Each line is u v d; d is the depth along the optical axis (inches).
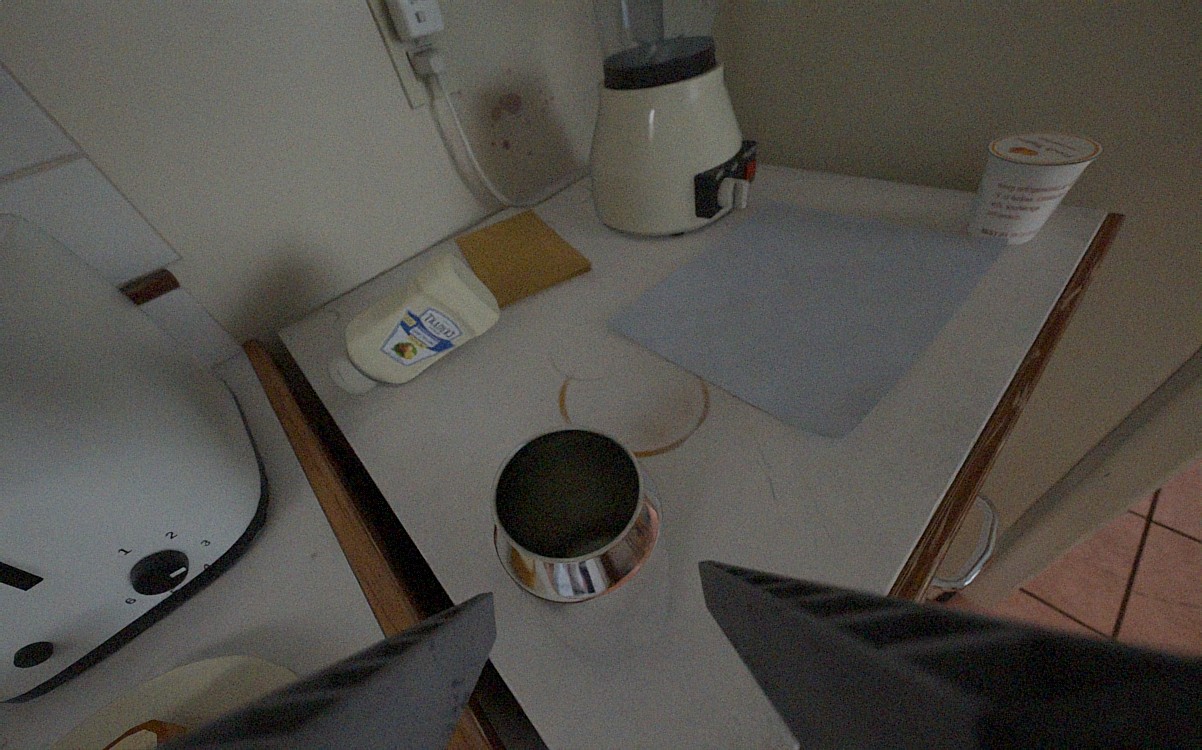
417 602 10.99
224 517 10.73
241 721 2.20
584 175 26.25
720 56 23.84
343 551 11.07
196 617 10.46
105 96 14.18
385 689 2.44
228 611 10.42
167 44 14.58
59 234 14.62
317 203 19.33
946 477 9.70
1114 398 19.95
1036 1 15.14
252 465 12.48
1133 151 15.49
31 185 13.81
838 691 2.07
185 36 14.77
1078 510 23.96
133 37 14.06
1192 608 34.41
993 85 17.04
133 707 8.62
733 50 23.18
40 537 8.29
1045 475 24.16
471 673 3.85
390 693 2.48
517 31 21.92
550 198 25.09
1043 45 15.58
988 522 13.29
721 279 16.40
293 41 16.60
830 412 11.35
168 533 9.68
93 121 14.23
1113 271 17.60
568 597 5.66
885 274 14.86
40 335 8.18
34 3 12.62
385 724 2.39
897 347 12.51
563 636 7.27
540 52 23.16
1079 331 19.48
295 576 10.75
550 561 5.39
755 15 21.52
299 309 20.64
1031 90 16.40
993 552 12.69
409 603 10.22
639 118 16.63
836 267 15.62
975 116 17.91
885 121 20.19
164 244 16.43
